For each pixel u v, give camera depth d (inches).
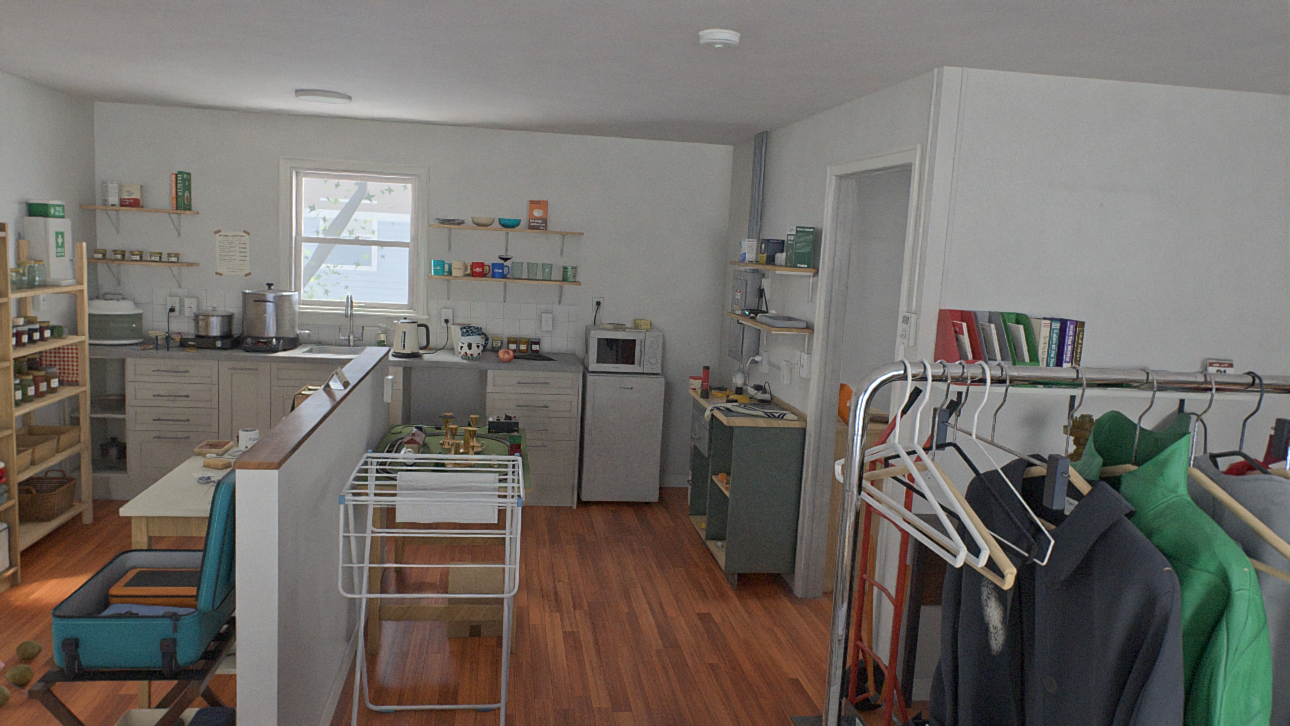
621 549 206.25
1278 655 46.61
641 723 132.49
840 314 176.46
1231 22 99.70
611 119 209.31
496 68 152.05
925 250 134.65
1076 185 135.83
